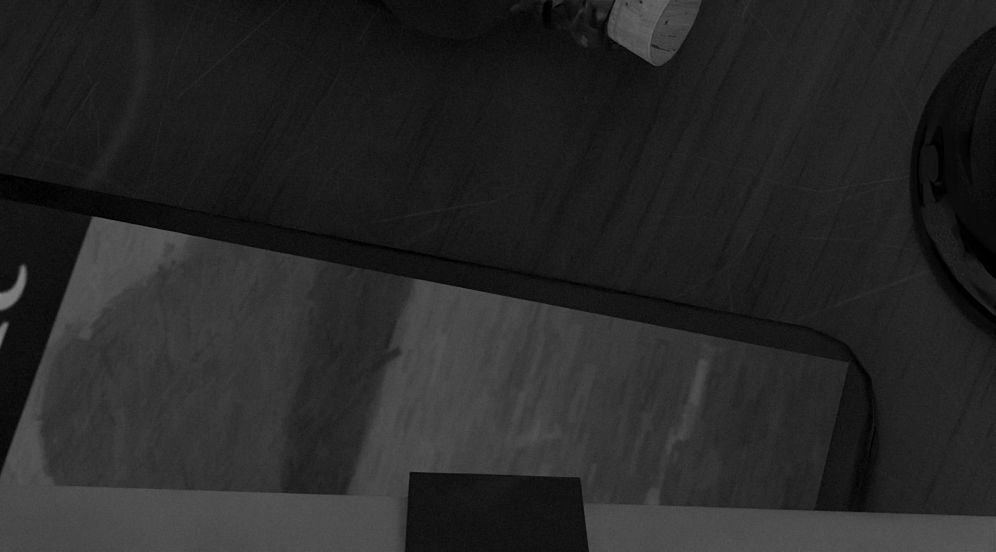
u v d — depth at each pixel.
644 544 0.112
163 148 0.449
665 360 0.399
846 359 0.395
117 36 0.460
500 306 0.408
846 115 0.429
